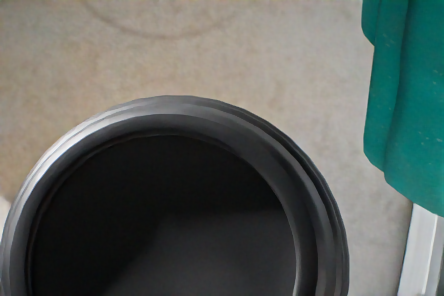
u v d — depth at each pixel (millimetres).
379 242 304
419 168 106
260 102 310
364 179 306
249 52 312
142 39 314
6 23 316
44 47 315
